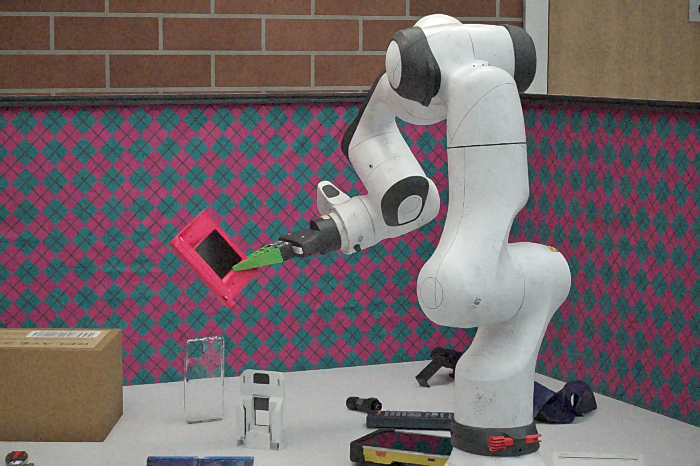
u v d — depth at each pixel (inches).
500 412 90.31
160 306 131.55
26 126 125.55
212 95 130.77
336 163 136.75
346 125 136.79
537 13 147.25
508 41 93.27
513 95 90.14
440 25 93.38
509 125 89.61
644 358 122.93
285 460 107.50
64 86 130.42
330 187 110.50
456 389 91.83
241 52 136.39
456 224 89.73
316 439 113.30
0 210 125.37
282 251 107.37
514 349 91.02
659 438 113.85
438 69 91.44
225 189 132.87
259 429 110.70
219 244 107.35
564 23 149.27
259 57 137.11
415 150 139.71
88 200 128.19
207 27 134.93
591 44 150.70
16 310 126.67
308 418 119.72
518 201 89.89
